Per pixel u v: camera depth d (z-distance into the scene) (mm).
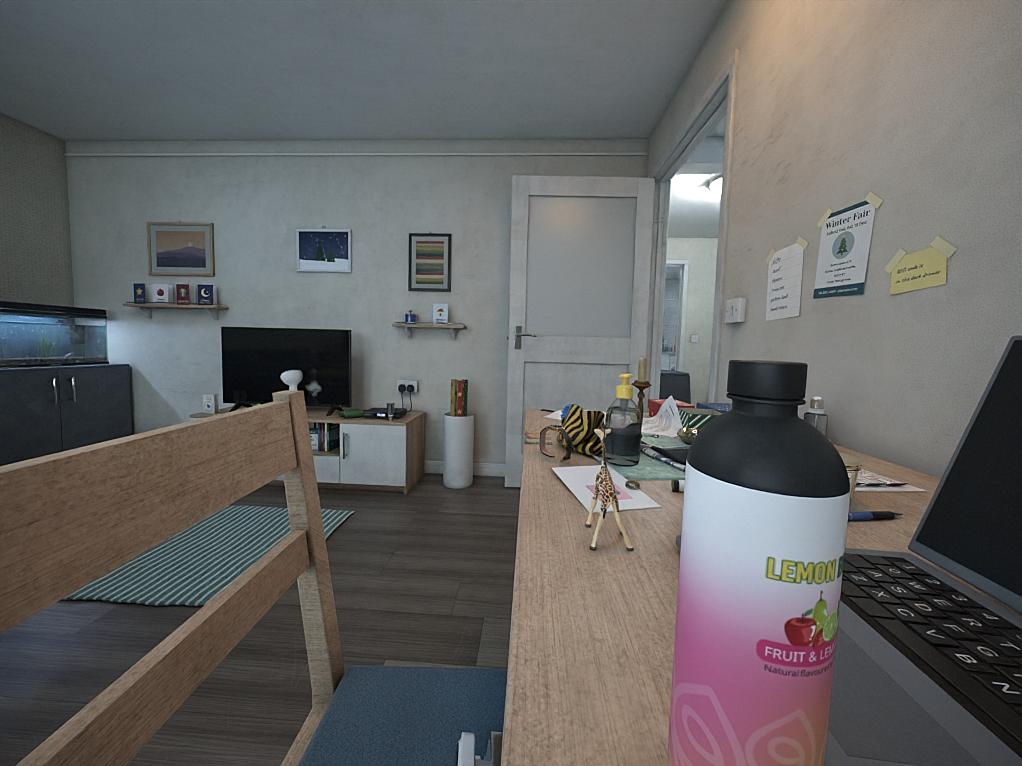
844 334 868
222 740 861
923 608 283
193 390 2731
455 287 2573
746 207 1286
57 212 2627
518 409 2389
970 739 189
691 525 146
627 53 1734
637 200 2287
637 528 433
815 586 121
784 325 1075
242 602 384
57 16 1614
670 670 243
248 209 2619
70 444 2379
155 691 290
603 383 2381
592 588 323
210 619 345
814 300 963
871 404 794
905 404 722
